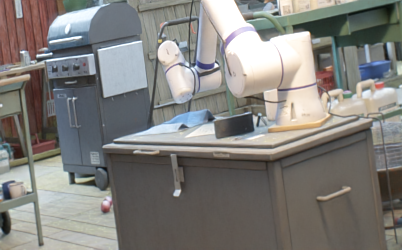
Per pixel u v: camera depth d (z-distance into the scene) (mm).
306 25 4566
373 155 3402
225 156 3301
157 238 3766
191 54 7320
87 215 5679
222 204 3371
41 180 7381
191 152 3476
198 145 3503
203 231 3489
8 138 8845
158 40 5843
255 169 3189
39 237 5080
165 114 7040
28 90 9330
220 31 3450
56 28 6868
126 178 3924
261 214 3189
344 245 3276
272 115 3692
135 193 3875
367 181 3376
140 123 6599
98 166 6469
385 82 7852
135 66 6577
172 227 3665
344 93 4469
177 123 3943
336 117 3470
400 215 4336
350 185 3321
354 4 4320
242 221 3282
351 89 7550
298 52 3375
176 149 3563
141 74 6602
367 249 3345
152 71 7067
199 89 3982
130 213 3926
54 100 6930
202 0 3555
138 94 6611
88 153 6570
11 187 5084
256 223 3217
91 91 6442
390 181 3583
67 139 6818
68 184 6950
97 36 6444
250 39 3355
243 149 3251
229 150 3287
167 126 3945
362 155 3372
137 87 6571
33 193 5076
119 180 3975
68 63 6628
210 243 3459
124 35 6581
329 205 3249
